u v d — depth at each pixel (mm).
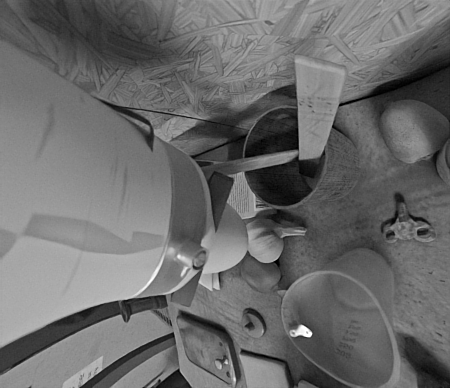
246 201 252
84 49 110
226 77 169
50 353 978
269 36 119
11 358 978
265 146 208
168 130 276
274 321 291
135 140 64
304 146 146
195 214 83
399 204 172
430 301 163
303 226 263
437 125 130
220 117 256
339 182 173
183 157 93
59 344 994
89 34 102
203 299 418
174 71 148
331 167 149
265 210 274
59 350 995
